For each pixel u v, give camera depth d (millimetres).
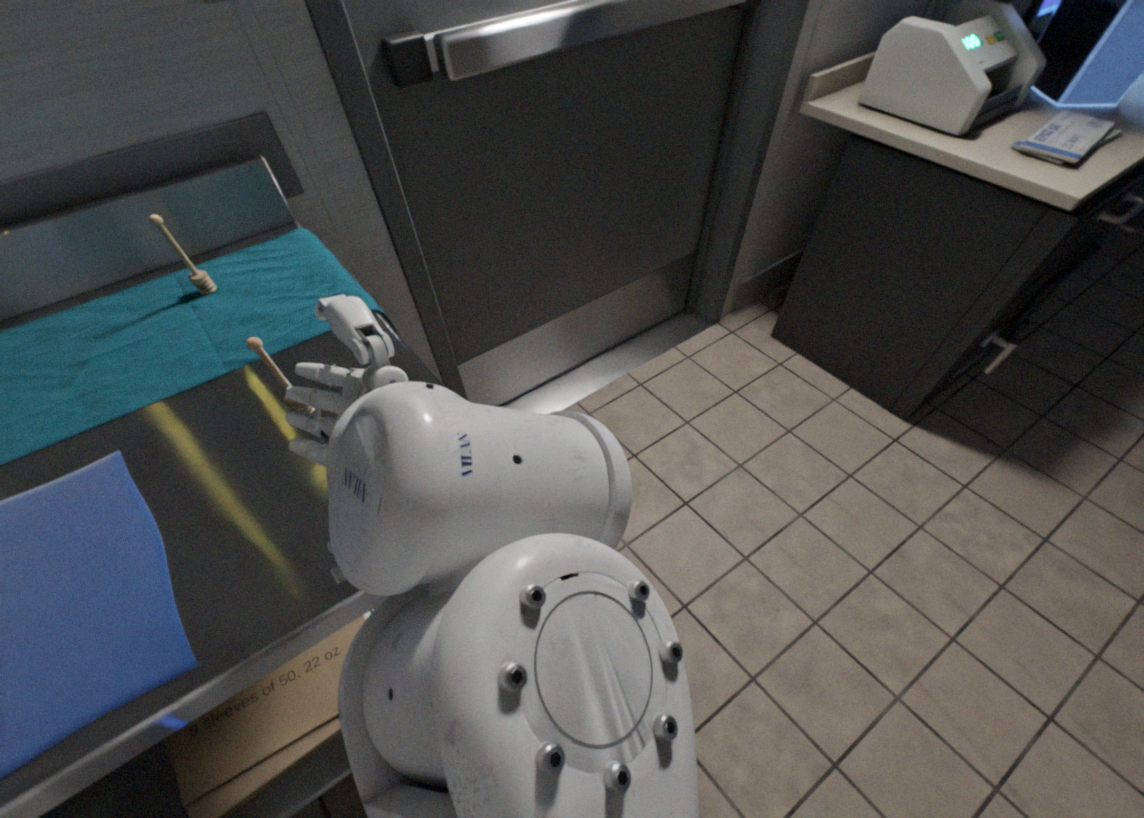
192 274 659
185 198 679
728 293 1806
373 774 175
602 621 157
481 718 126
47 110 583
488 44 843
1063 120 1151
